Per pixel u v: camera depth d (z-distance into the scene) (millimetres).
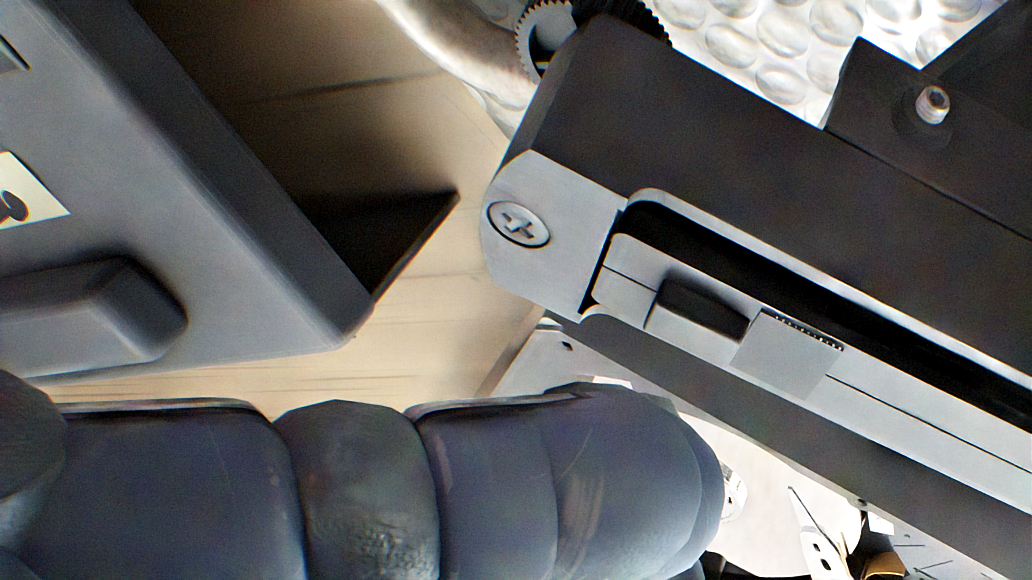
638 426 79
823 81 240
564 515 76
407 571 72
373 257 290
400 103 277
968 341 161
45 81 236
